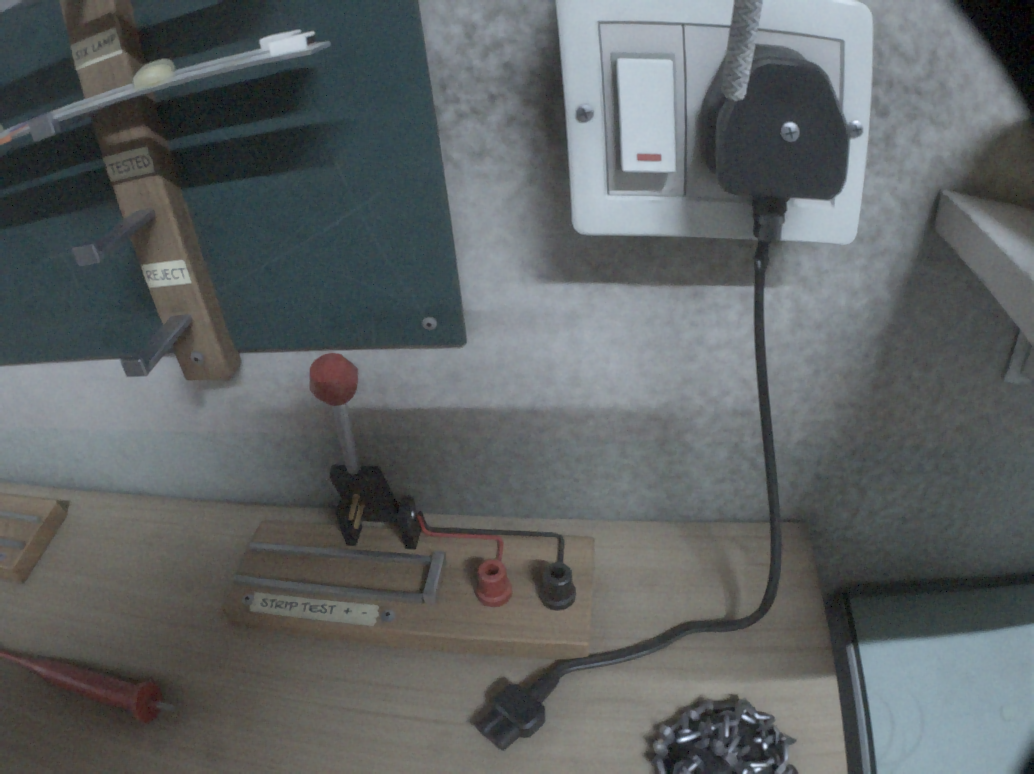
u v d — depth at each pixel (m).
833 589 0.366
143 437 0.388
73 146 0.256
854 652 0.329
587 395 0.307
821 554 0.347
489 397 0.319
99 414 0.383
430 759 0.266
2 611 0.355
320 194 0.258
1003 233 0.167
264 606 0.321
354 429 0.349
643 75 0.170
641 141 0.183
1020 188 0.184
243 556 0.371
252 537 0.382
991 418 0.260
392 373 0.320
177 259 0.276
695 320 0.270
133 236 0.271
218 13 0.210
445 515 0.376
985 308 0.226
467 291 0.283
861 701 0.307
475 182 0.249
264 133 0.243
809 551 0.315
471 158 0.243
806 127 0.150
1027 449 0.265
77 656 0.325
